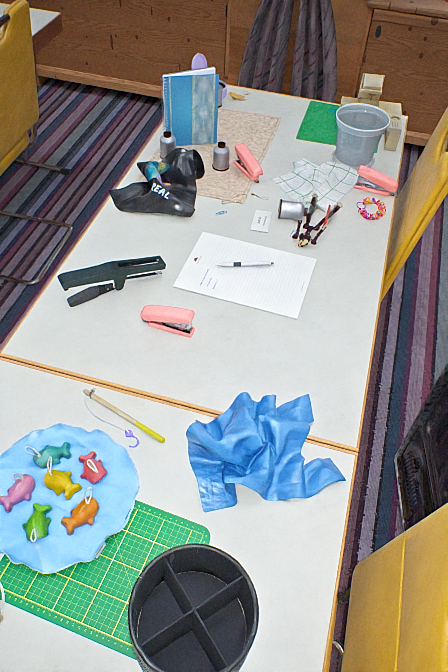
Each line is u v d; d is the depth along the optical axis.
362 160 1.613
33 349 1.180
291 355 1.196
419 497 1.576
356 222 1.495
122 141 3.056
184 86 1.556
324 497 0.993
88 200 2.712
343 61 2.821
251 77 2.941
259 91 1.938
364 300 1.310
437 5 2.565
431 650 0.729
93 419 1.077
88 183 2.799
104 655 0.823
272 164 1.655
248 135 1.744
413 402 2.028
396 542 0.956
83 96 3.353
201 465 1.019
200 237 1.424
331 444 1.063
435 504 1.463
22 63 1.926
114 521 0.929
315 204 1.509
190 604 0.753
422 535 0.866
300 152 1.702
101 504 0.953
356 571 1.097
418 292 2.392
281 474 1.007
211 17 2.844
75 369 1.151
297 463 1.000
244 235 1.443
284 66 2.848
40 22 2.234
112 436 1.055
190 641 0.813
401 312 2.313
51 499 0.961
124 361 1.169
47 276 2.369
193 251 1.389
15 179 2.798
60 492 0.966
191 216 1.485
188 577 0.869
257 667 0.820
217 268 1.353
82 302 1.265
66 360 1.165
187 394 1.122
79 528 0.927
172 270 1.350
